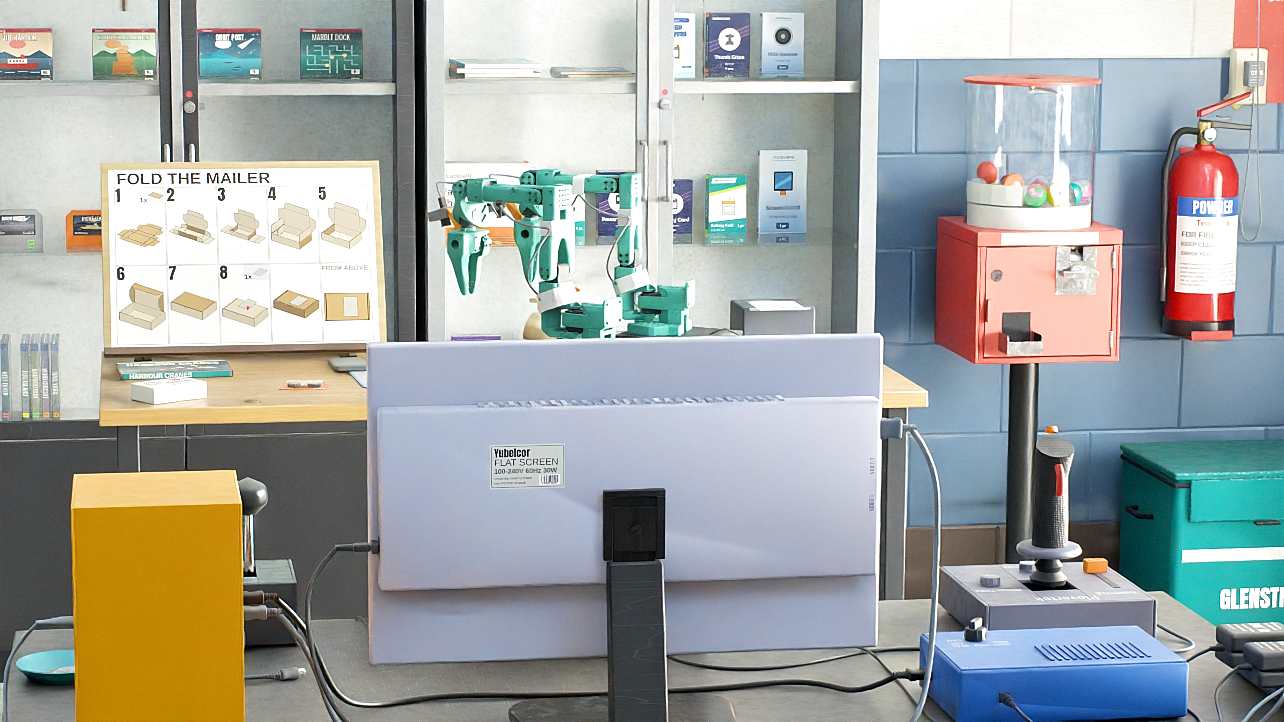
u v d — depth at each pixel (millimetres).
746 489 2811
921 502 6397
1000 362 5964
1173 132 6365
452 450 2759
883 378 4597
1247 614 6125
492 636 2819
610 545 2788
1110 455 6453
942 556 6424
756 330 4833
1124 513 6367
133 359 4744
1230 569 6103
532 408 2767
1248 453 6266
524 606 2820
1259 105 6389
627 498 2788
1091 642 2968
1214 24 6344
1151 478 6194
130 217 4757
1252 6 6350
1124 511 6367
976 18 6255
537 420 2768
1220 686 2925
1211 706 2959
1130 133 6350
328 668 3084
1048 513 3225
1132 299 6407
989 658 2903
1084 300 5974
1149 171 6369
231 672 2695
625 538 2789
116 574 2664
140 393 4344
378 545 2765
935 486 2851
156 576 2670
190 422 4304
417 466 2755
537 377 2789
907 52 6242
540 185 4722
